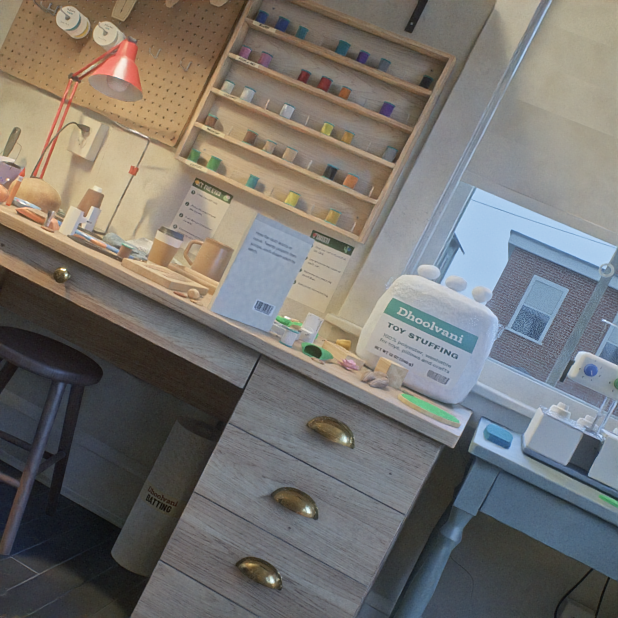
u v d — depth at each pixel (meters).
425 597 1.629
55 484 2.220
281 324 1.944
